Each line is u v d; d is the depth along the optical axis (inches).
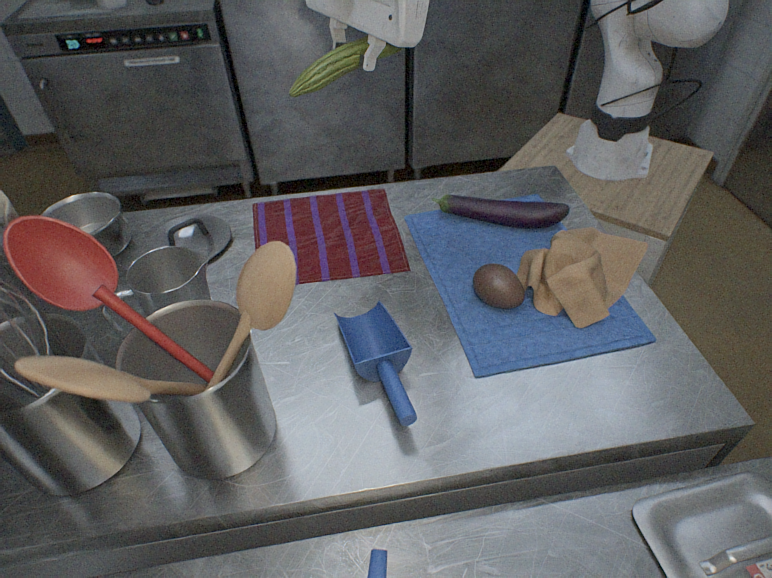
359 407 24.74
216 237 34.13
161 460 23.01
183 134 85.85
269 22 76.26
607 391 25.05
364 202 37.07
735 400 24.51
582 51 87.10
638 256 29.68
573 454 22.74
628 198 42.83
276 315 18.19
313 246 33.60
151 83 79.47
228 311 21.30
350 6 26.23
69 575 22.86
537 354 26.56
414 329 28.25
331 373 26.24
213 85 81.19
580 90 92.02
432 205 36.67
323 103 86.05
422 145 94.50
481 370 25.94
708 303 77.68
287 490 21.87
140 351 20.81
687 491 23.14
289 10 75.59
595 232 31.64
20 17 72.85
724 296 78.66
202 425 19.24
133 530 20.89
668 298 78.64
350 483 22.02
